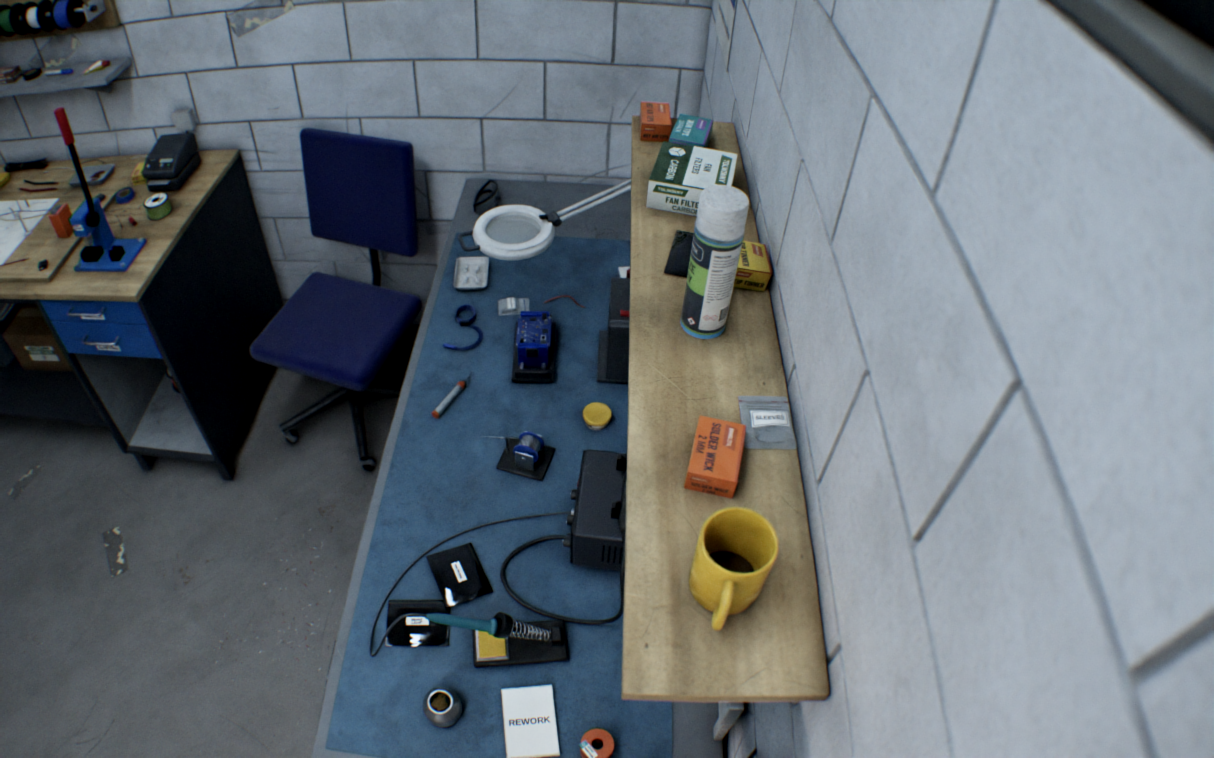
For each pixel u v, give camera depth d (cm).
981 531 45.9
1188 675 25.1
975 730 42.5
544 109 223.4
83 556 220.2
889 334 65.5
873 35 69.3
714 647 75.7
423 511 150.7
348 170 226.1
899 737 54.1
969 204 49.9
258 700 193.9
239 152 233.0
